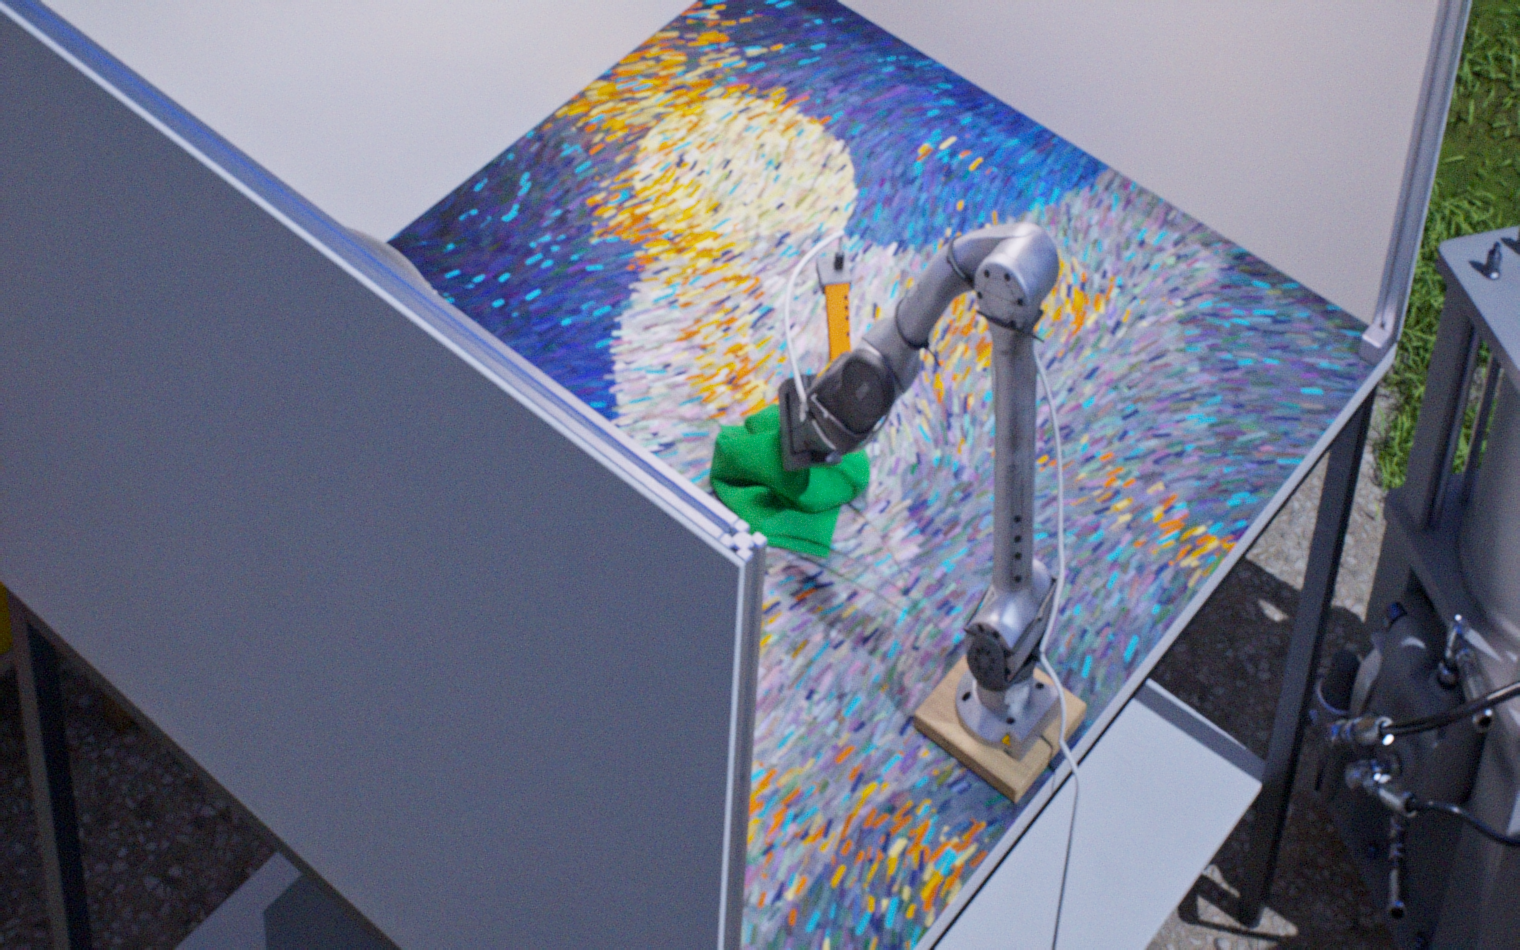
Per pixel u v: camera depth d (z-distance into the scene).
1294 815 4.079
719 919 2.257
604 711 2.251
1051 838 3.693
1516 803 3.575
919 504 3.122
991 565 3.063
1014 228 2.619
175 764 3.988
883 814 2.800
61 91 2.456
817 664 2.939
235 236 2.351
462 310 3.298
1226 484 3.184
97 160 2.460
